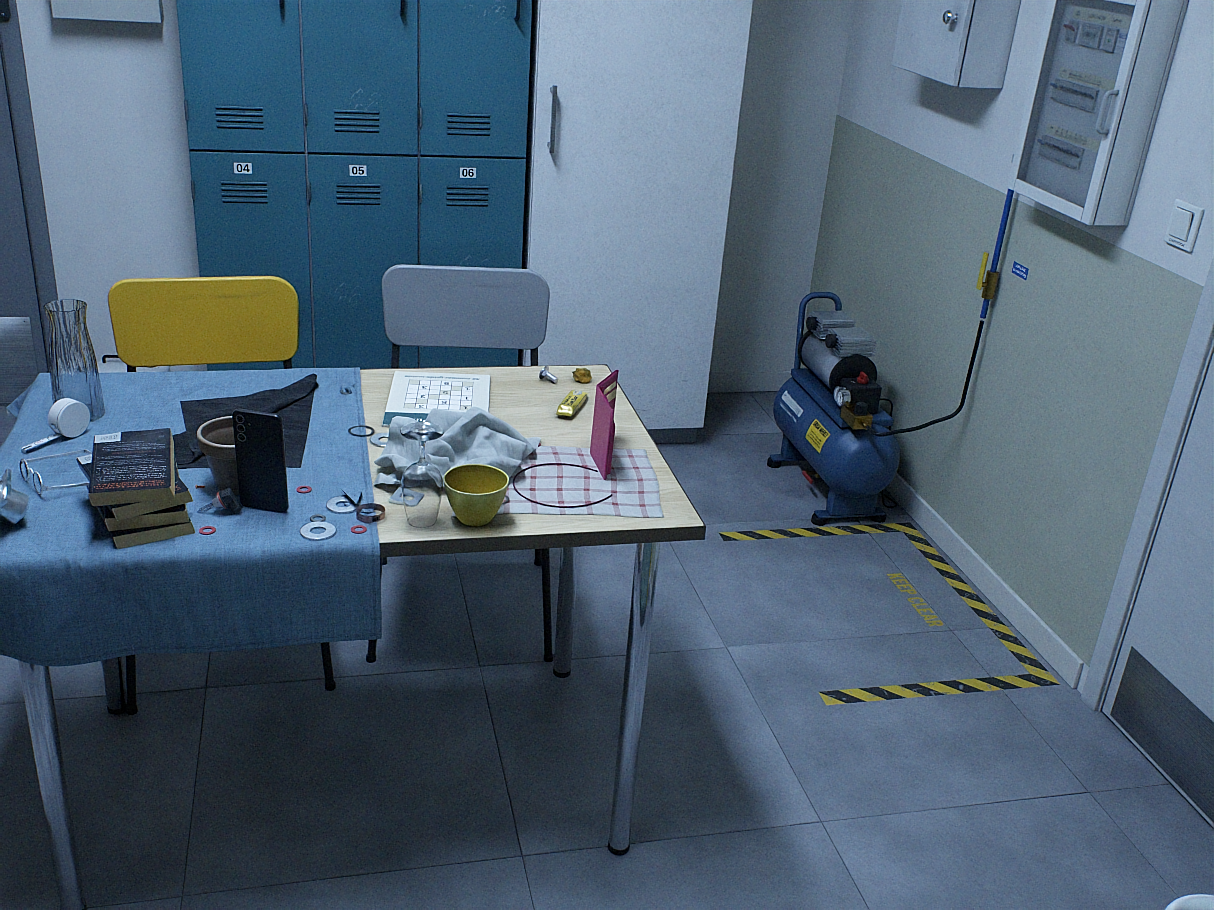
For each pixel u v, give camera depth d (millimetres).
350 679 2686
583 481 2017
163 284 2565
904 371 3613
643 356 3712
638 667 2068
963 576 3287
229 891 2115
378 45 3129
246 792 2340
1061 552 2882
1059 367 2862
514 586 3082
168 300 2583
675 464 3801
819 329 3566
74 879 2005
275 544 1758
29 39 3388
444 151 3286
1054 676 2886
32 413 2099
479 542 1827
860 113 3840
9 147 3499
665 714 2648
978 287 3084
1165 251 2496
